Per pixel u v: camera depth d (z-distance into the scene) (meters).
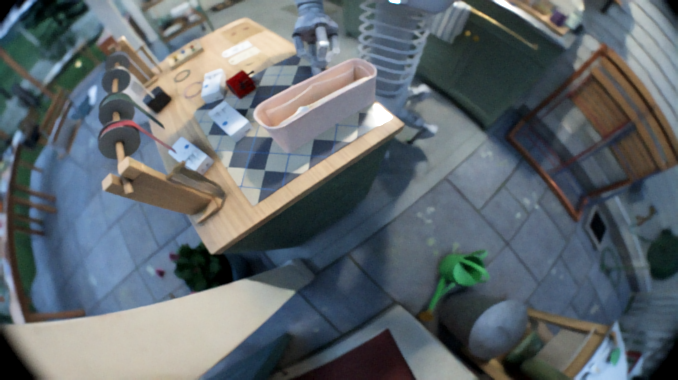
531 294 0.974
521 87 0.866
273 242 0.625
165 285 1.020
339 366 0.655
